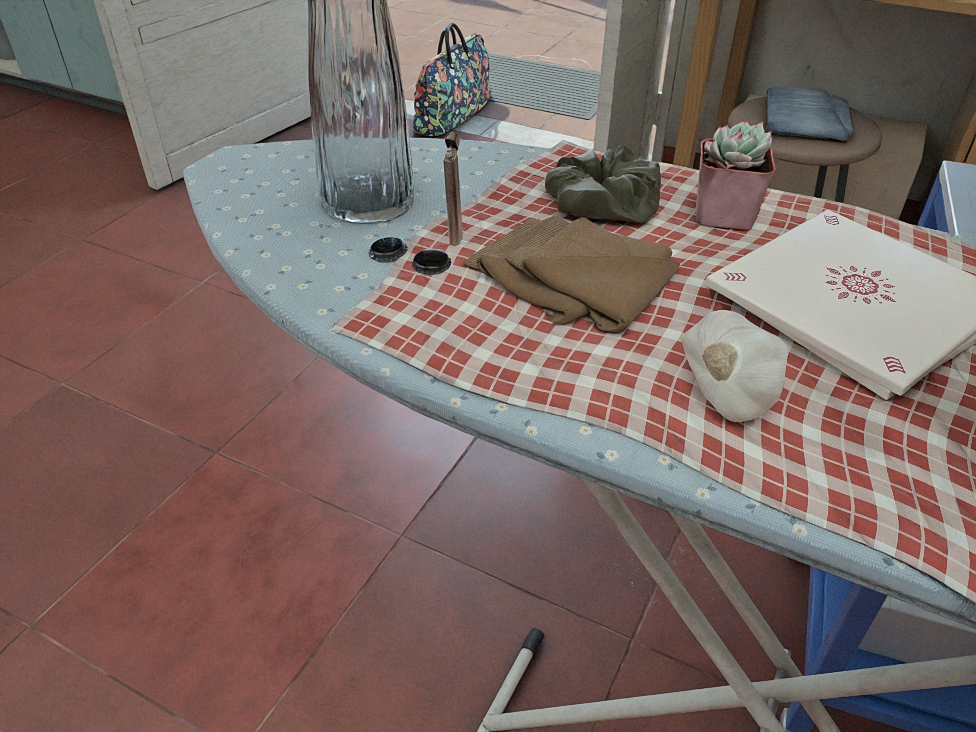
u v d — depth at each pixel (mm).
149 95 2333
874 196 2028
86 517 1520
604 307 555
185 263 2177
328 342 556
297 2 2648
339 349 551
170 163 2464
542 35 3572
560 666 1295
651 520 1521
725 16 2190
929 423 494
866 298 558
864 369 507
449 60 2724
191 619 1357
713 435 485
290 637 1333
